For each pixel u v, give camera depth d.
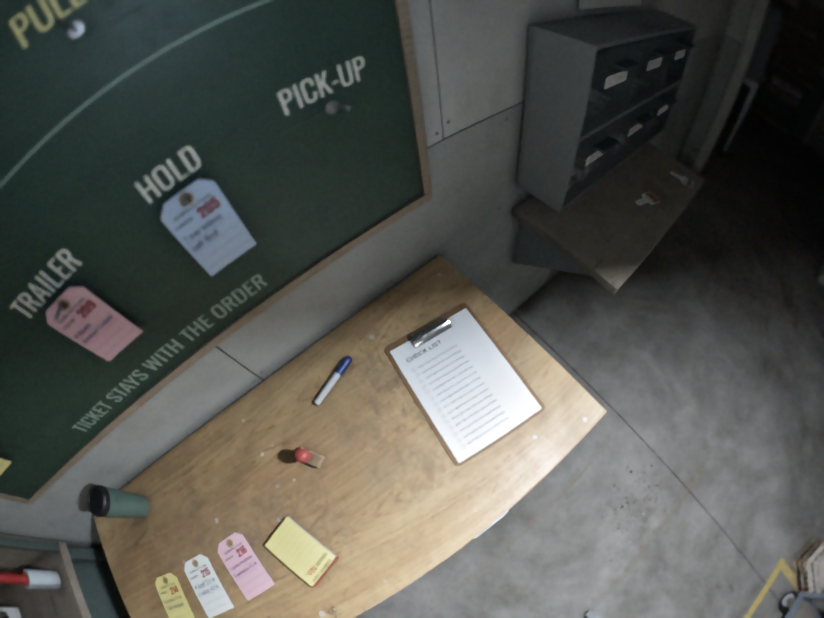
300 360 0.831
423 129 0.564
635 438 1.345
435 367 0.770
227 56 0.304
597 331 1.649
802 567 0.641
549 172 0.784
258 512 0.653
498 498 0.612
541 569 1.143
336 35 0.362
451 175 0.744
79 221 0.307
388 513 0.628
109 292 0.395
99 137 0.267
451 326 0.812
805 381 1.186
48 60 0.169
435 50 0.486
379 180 0.599
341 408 0.757
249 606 0.539
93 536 0.750
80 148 0.257
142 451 0.685
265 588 0.560
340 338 0.846
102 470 0.620
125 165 0.311
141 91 0.268
